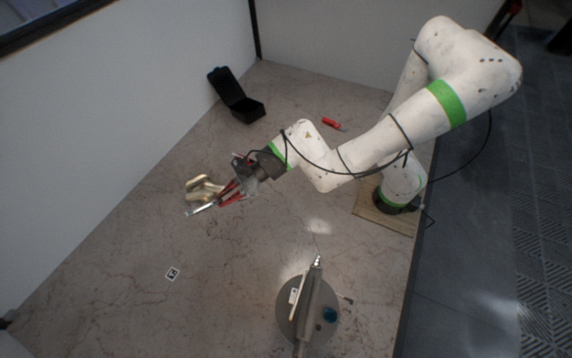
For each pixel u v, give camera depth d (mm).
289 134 626
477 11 988
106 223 1020
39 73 675
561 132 2384
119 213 1044
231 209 1040
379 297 835
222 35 1279
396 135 561
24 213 764
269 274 888
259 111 1236
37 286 883
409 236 941
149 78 986
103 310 837
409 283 860
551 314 1538
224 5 1214
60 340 792
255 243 954
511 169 2161
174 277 891
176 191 1098
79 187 890
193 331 795
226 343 774
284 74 1573
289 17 1360
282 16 1374
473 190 2051
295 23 1372
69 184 855
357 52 1345
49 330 808
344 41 1329
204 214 1030
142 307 839
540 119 2490
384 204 961
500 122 2482
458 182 2099
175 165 1181
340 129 1265
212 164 1178
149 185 1121
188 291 863
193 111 1290
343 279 871
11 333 807
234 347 768
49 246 870
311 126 634
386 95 1428
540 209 1938
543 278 1656
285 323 623
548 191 2026
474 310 1562
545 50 3182
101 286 881
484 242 1804
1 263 757
